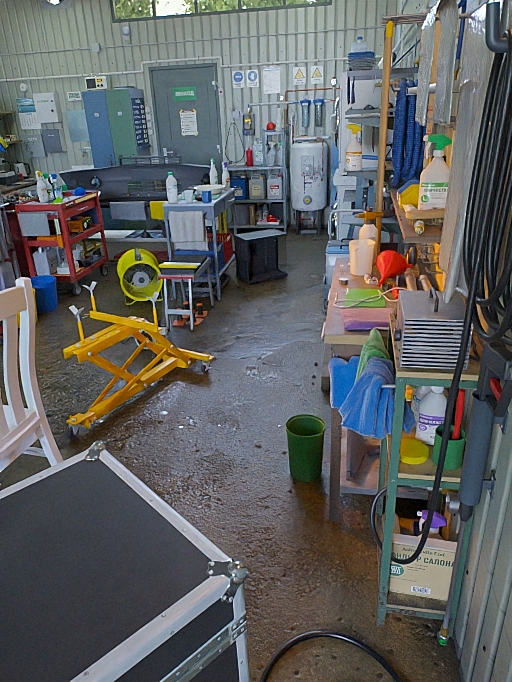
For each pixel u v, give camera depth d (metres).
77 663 0.874
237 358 3.564
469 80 1.257
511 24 1.291
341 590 1.847
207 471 2.480
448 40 1.176
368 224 2.427
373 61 4.398
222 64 6.444
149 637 0.910
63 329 4.179
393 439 1.402
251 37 6.251
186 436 2.753
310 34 6.125
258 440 2.689
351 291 2.161
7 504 1.239
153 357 3.551
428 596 1.676
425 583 1.657
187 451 2.630
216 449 2.635
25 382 2.063
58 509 1.215
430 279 2.264
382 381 1.342
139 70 6.639
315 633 1.683
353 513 2.186
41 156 7.283
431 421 1.523
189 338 3.908
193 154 6.958
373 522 1.684
